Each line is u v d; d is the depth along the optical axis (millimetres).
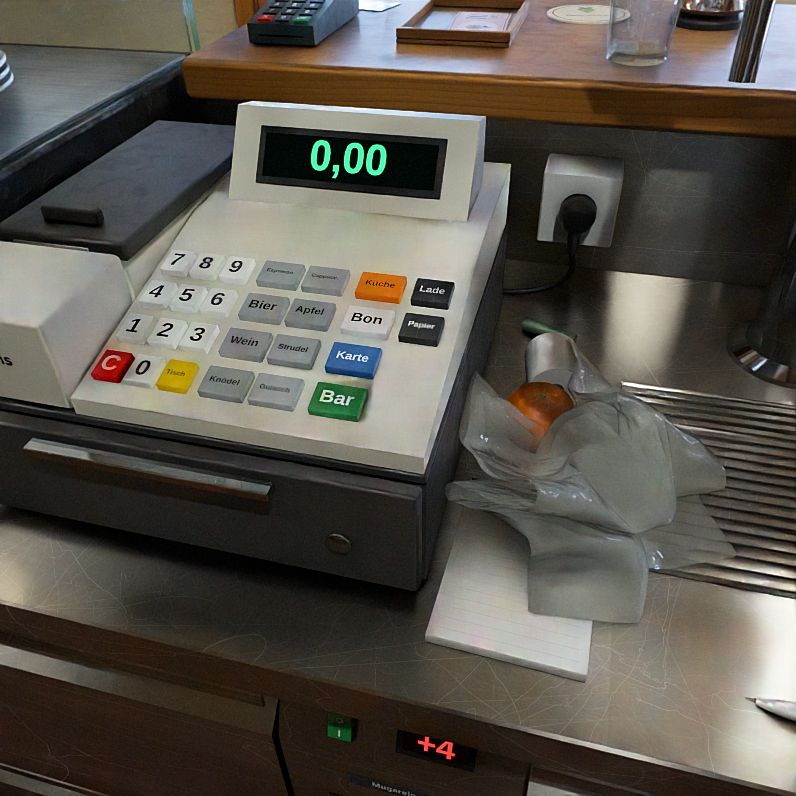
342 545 472
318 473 448
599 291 818
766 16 431
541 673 459
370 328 496
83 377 499
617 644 474
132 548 544
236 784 673
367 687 454
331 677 460
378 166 587
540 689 451
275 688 482
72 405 494
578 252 850
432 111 744
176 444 471
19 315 457
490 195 616
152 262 560
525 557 518
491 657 466
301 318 507
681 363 710
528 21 885
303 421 458
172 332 508
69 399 490
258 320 514
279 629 487
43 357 466
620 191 743
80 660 622
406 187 583
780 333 672
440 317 497
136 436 478
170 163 639
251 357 490
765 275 809
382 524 453
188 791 721
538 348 659
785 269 646
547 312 786
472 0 924
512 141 789
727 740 424
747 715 435
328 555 489
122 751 697
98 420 490
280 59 770
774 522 552
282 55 783
